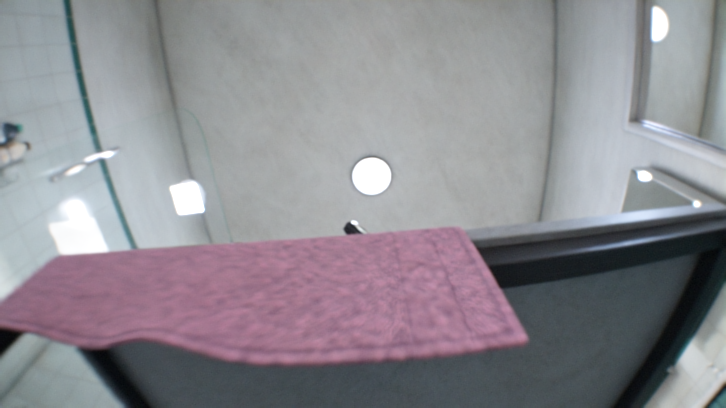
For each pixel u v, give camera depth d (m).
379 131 2.267
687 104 2.012
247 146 2.314
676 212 0.306
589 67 1.615
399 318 0.211
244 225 2.617
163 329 0.197
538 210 2.538
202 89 2.109
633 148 1.365
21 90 0.865
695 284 0.333
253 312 0.232
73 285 0.270
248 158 2.356
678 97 1.995
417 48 1.997
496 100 2.141
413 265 0.267
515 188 2.451
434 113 2.201
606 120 1.560
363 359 0.182
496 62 2.017
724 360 0.768
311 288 0.253
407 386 0.423
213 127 2.242
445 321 0.203
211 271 0.278
